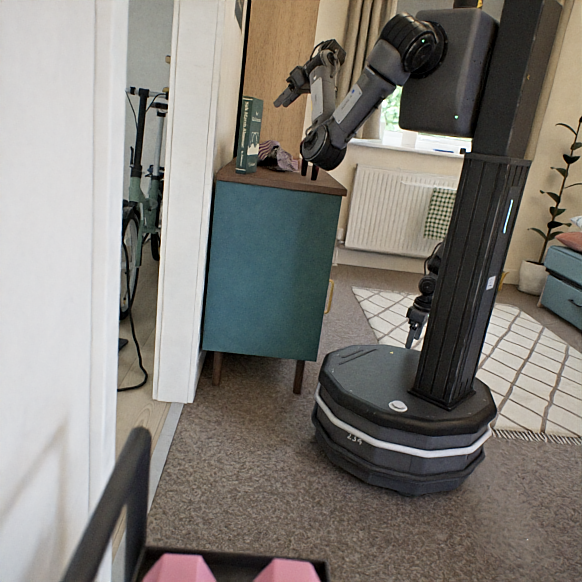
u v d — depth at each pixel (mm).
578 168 3825
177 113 1483
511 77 1195
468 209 1291
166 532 1213
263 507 1334
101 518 383
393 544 1268
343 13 3472
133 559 537
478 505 1450
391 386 1497
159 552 530
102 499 404
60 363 522
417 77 1257
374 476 1414
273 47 2452
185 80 1457
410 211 3759
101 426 646
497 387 2197
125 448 468
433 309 1393
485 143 1254
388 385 1501
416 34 1121
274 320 1807
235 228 1705
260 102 1725
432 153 3722
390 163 3779
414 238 3821
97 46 515
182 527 1234
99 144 543
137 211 2415
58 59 436
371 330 2677
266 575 472
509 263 4035
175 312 1666
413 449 1353
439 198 3549
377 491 1452
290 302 1788
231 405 1794
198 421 1673
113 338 644
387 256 3978
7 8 348
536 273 3752
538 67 1215
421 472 1380
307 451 1592
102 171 552
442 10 1200
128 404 1717
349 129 1263
